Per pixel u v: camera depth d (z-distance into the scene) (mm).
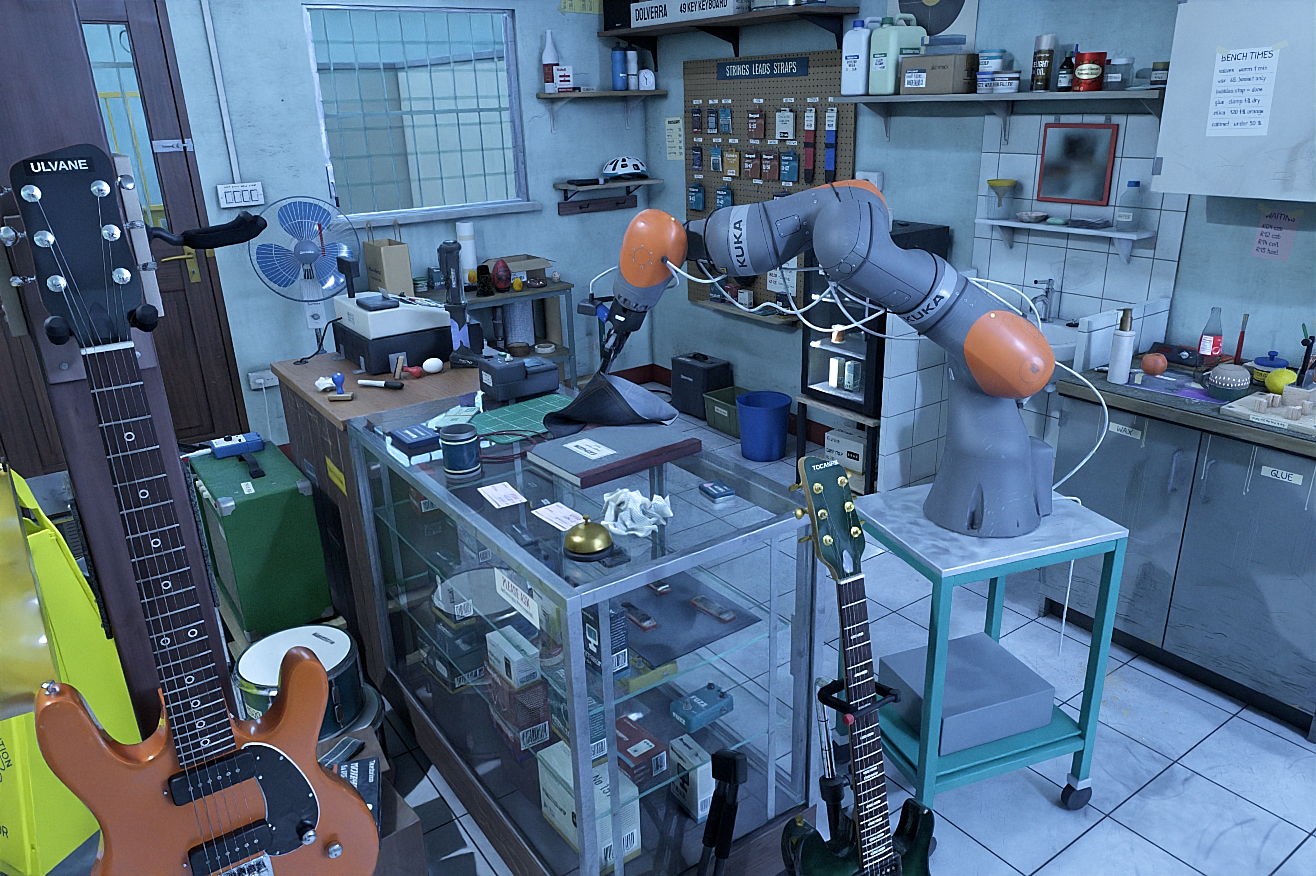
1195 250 2863
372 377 2532
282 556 2372
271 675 2097
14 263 934
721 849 1664
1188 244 2876
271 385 4234
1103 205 3047
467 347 2584
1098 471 2672
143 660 1111
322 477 2539
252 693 2063
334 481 2434
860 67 3503
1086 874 2004
